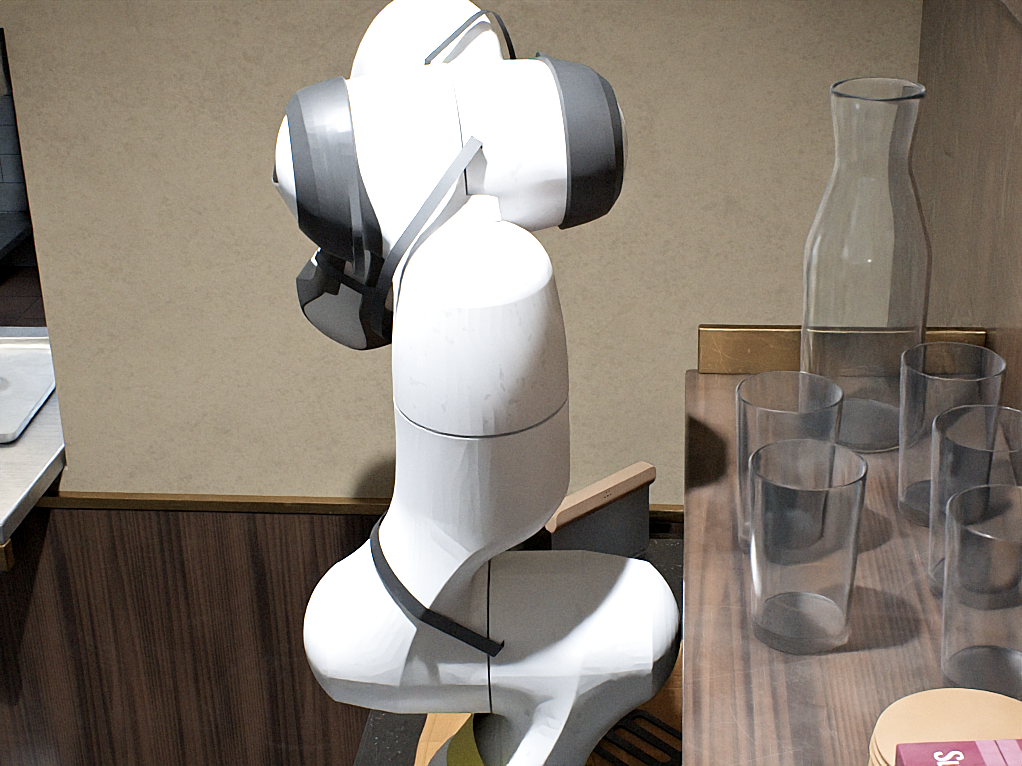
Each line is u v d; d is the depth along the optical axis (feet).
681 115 6.053
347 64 6.101
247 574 6.951
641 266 6.295
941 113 5.212
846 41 5.890
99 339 6.641
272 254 6.424
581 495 6.074
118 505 6.870
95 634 7.145
